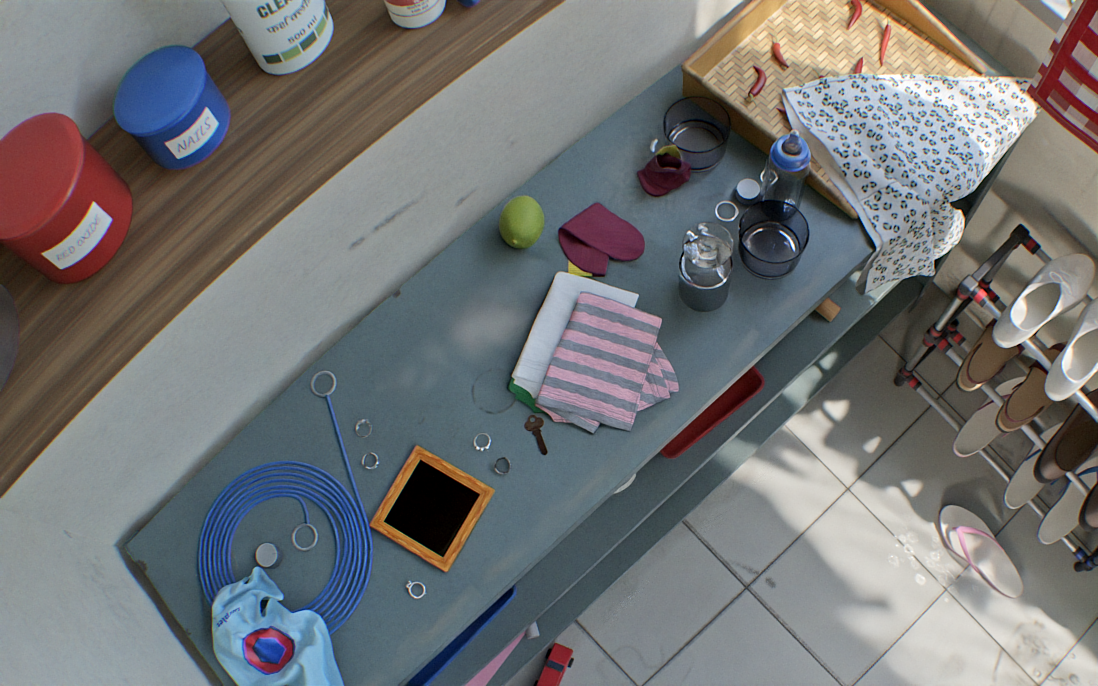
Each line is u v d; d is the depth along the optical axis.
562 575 1.539
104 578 1.082
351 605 1.158
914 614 2.000
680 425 1.217
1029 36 1.360
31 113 0.614
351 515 1.181
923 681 1.965
